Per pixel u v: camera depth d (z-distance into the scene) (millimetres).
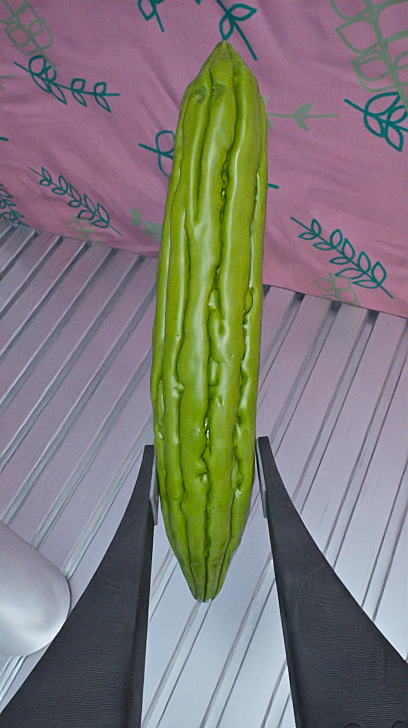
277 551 165
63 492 486
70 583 440
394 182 423
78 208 614
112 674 137
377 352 513
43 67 482
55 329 591
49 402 538
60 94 498
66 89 490
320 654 137
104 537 456
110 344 565
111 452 498
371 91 378
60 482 489
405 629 388
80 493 481
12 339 590
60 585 412
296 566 160
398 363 517
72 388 542
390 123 389
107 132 509
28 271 642
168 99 453
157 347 194
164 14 398
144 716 383
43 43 463
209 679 389
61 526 467
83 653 142
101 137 517
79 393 538
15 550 349
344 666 134
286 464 467
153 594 436
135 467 486
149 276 608
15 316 606
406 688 128
